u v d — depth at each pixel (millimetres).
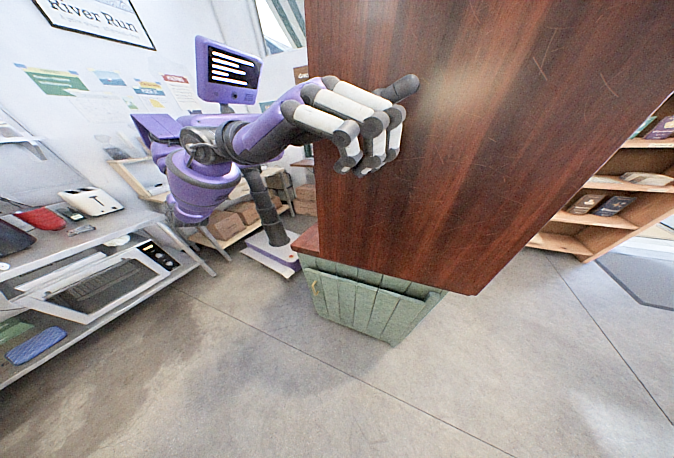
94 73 1156
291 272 1513
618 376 911
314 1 273
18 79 958
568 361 976
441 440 763
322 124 181
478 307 1275
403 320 720
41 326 1054
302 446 770
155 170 1559
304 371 1002
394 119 204
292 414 856
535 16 208
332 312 1002
